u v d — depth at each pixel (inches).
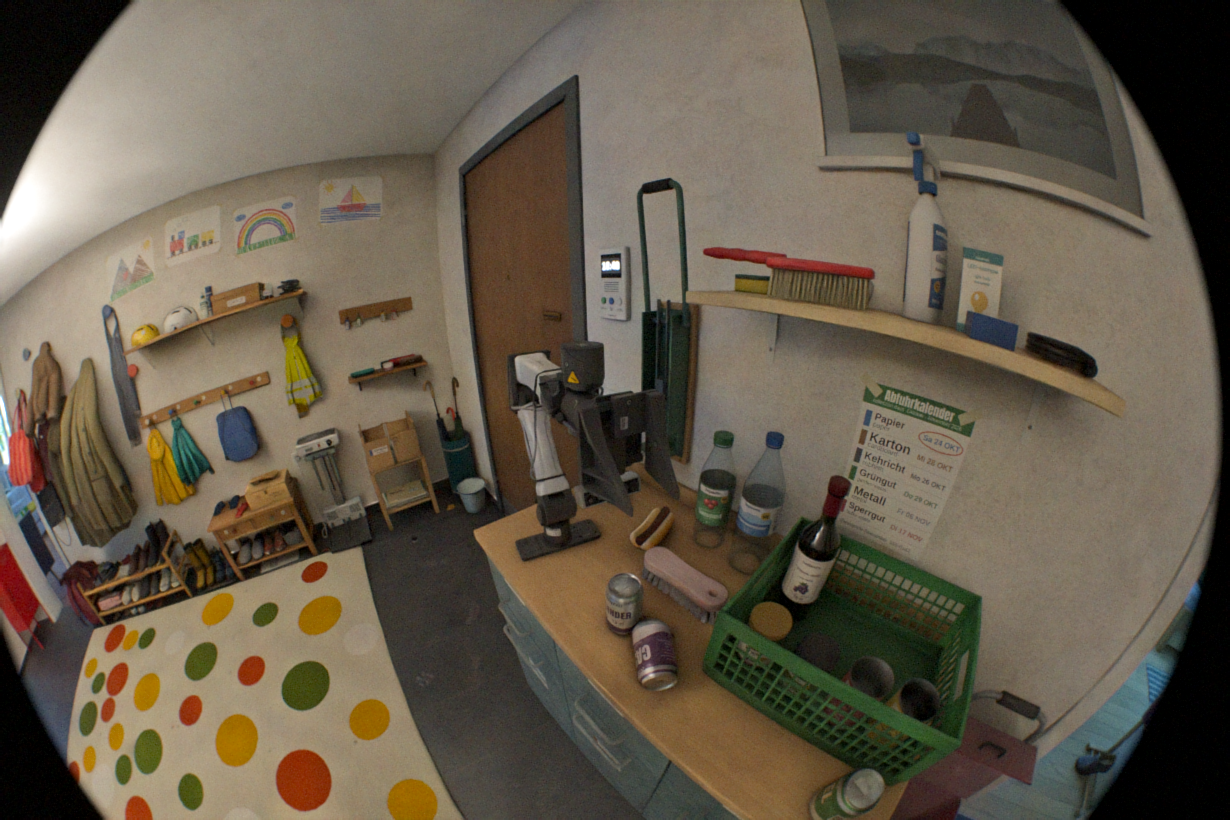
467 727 41.93
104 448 28.56
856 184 16.59
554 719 44.39
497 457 85.66
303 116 35.52
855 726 11.37
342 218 66.46
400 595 66.35
